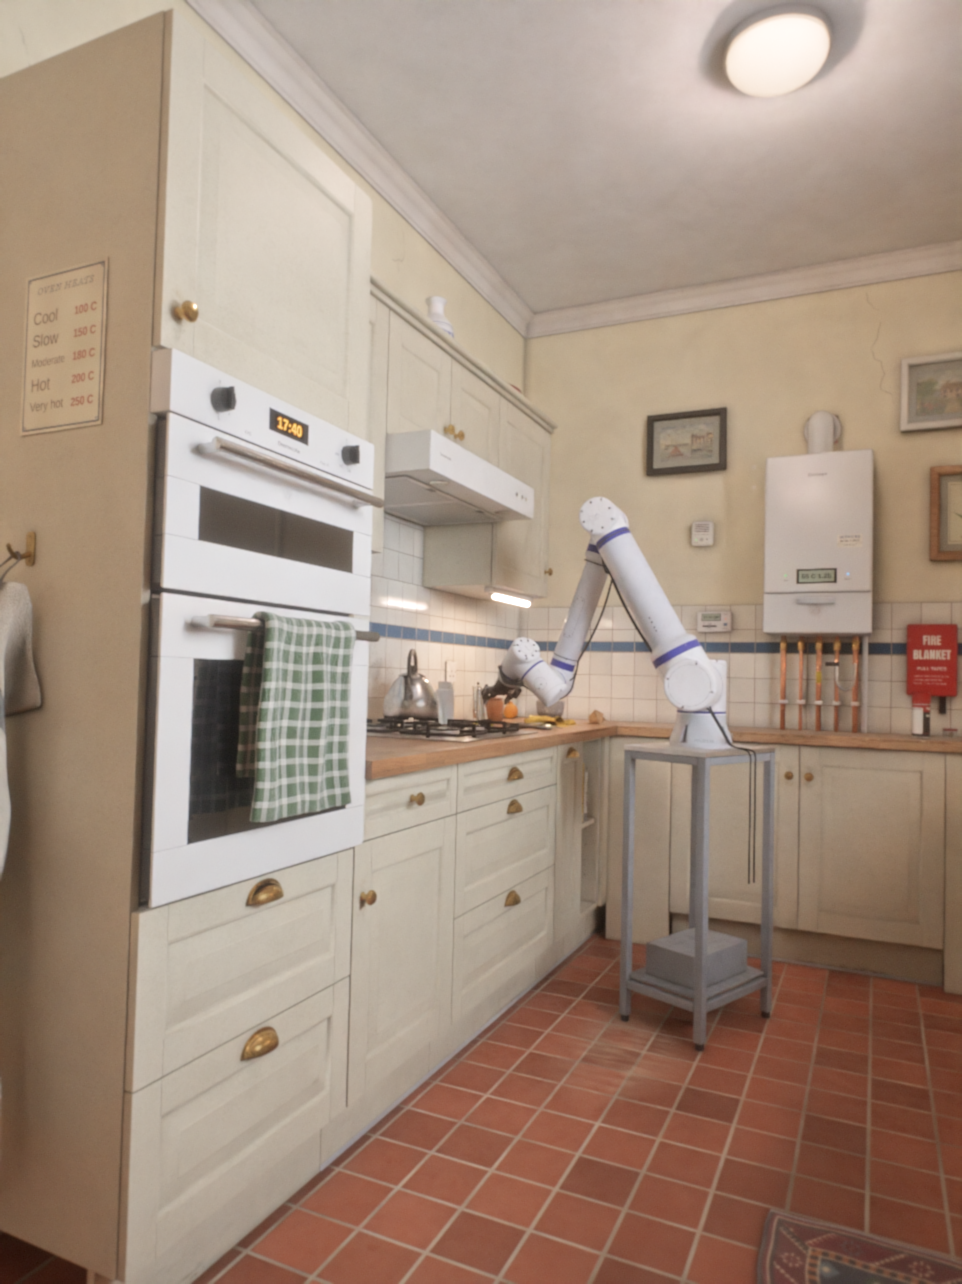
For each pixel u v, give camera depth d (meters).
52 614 1.428
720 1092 2.274
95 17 1.921
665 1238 1.671
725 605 3.786
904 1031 2.709
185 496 1.367
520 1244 1.643
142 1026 1.327
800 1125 2.113
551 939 3.006
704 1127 2.092
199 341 1.425
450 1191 1.806
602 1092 2.258
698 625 3.804
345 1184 1.822
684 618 3.861
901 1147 2.024
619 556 2.670
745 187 3.070
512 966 2.684
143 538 1.346
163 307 1.353
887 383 3.549
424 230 3.282
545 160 2.939
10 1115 1.423
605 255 3.585
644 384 3.992
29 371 1.474
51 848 1.407
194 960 1.429
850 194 3.097
